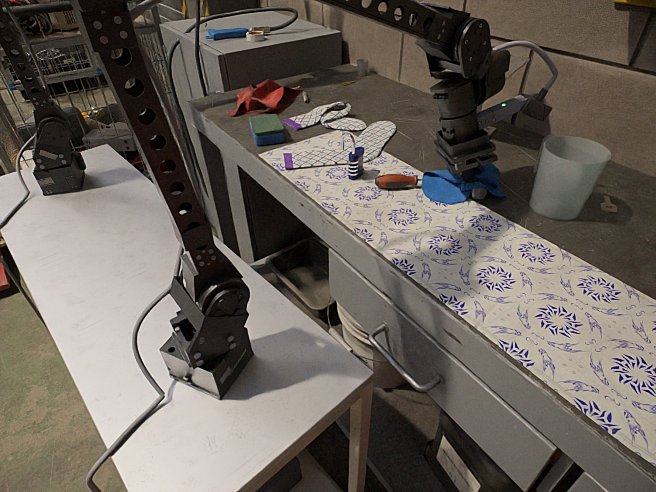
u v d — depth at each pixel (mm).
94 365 654
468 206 706
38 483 1189
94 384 627
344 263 712
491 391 517
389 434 1051
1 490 1177
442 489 950
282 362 650
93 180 1110
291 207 809
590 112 838
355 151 765
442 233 649
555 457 954
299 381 624
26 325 1651
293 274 1515
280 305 744
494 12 924
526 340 487
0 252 1879
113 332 704
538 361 464
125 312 739
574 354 471
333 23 1396
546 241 629
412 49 1160
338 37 1349
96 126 2133
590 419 412
